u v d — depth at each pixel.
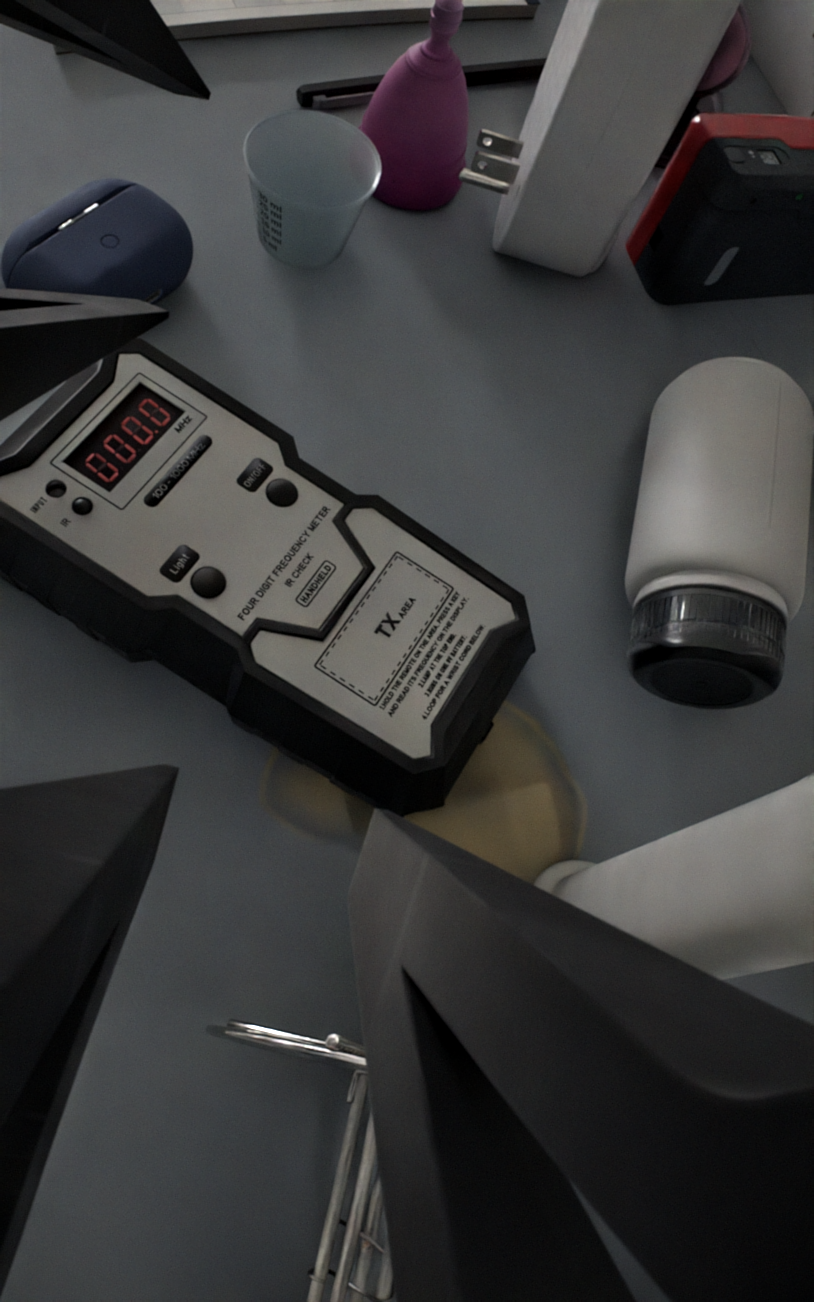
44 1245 0.210
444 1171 0.066
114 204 0.299
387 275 0.340
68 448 0.253
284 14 0.372
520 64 0.390
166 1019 0.235
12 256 0.287
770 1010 0.059
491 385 0.330
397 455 0.312
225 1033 0.184
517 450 0.322
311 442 0.307
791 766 0.297
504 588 0.263
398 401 0.320
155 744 0.260
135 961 0.239
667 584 0.268
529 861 0.268
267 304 0.324
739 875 0.165
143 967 0.238
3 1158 0.057
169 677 0.268
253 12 0.369
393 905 0.085
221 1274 0.215
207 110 0.354
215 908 0.247
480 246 0.354
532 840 0.270
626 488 0.325
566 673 0.294
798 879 0.148
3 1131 0.059
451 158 0.341
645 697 0.296
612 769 0.284
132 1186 0.219
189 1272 0.214
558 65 0.290
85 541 0.244
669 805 0.284
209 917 0.246
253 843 0.255
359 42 0.386
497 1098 0.073
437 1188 0.065
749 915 0.161
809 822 0.148
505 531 0.309
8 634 0.264
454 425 0.321
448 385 0.327
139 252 0.294
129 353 0.268
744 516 0.265
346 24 0.386
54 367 0.183
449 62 0.315
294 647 0.244
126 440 0.258
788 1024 0.057
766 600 0.262
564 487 0.320
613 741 0.288
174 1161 0.223
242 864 0.253
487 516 0.310
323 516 0.261
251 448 0.264
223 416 0.266
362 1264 0.191
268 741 0.261
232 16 0.366
